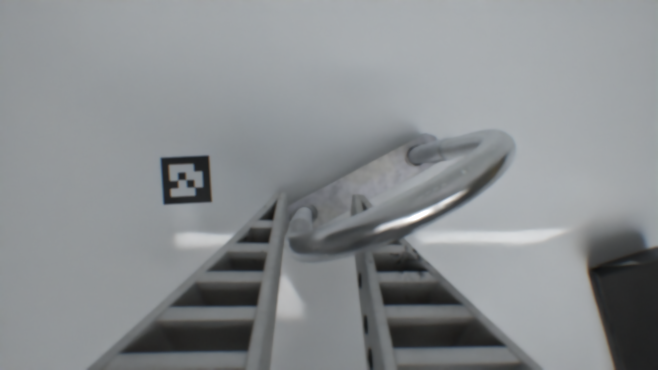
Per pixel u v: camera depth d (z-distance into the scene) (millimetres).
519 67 200
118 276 186
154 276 187
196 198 188
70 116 182
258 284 71
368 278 72
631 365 201
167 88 186
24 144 181
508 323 203
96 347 186
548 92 202
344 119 193
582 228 205
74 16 181
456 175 68
